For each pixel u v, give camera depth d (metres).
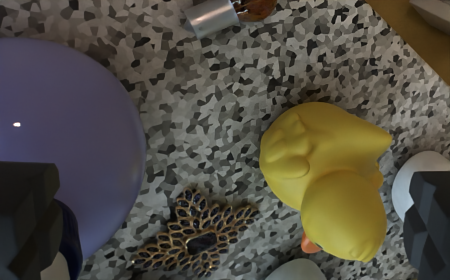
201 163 0.298
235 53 0.280
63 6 0.230
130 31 0.249
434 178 0.092
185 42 0.264
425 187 0.091
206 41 0.269
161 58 0.261
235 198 0.320
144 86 0.263
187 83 0.274
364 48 0.319
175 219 0.305
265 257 0.353
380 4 0.702
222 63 0.278
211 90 0.282
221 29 0.255
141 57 0.256
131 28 0.248
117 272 0.301
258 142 0.311
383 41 0.324
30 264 0.079
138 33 0.251
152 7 0.249
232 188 0.316
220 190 0.312
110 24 0.243
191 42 0.265
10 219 0.072
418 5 0.583
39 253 0.085
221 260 0.335
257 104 0.299
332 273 0.393
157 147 0.281
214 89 0.282
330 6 0.296
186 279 0.328
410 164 0.361
